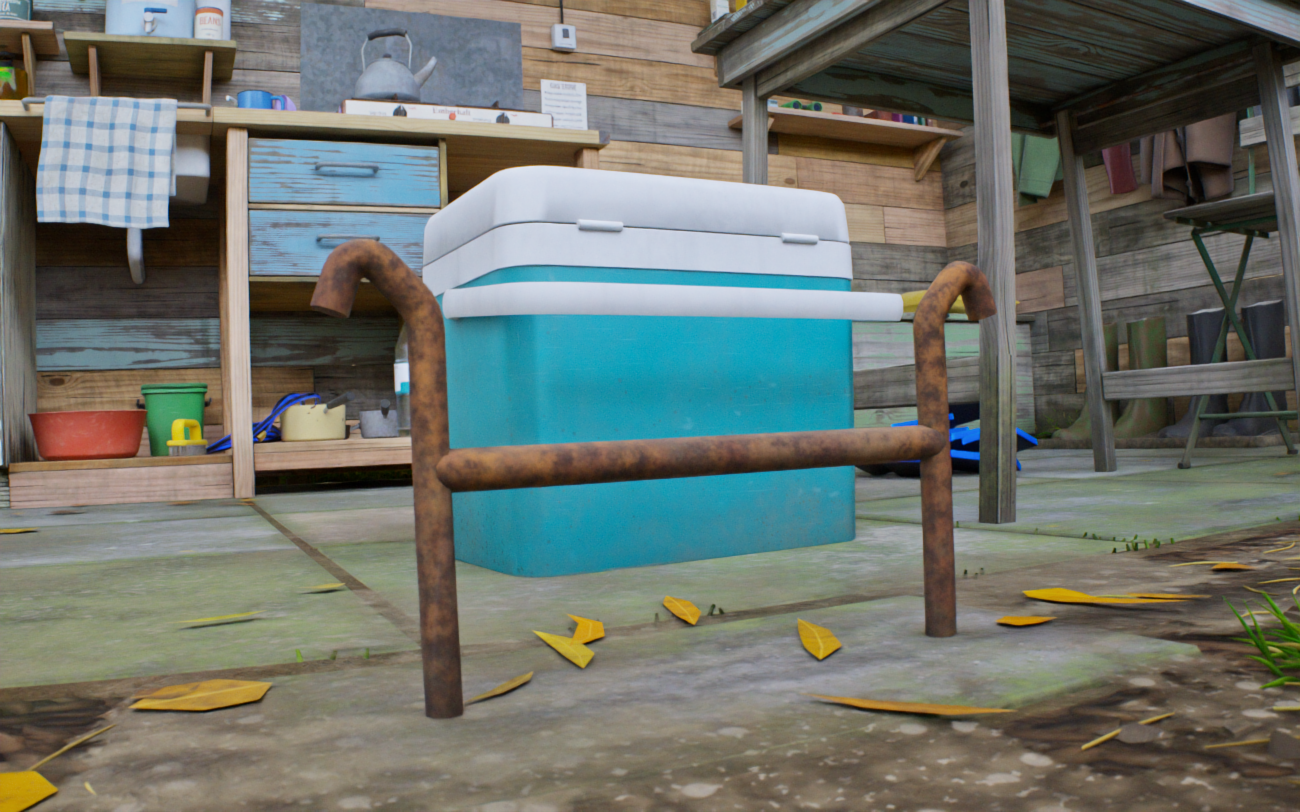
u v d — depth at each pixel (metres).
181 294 2.684
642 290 0.791
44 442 2.148
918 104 1.675
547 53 3.152
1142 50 1.530
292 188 2.282
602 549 0.840
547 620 0.630
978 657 0.460
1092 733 0.350
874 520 1.149
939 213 3.780
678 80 3.340
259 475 2.752
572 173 0.839
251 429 2.227
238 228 2.230
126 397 2.614
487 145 2.530
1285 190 1.394
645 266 0.863
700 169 3.359
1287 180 1.389
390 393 2.915
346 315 0.395
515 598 0.720
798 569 0.799
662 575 0.804
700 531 0.885
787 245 0.935
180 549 1.130
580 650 0.514
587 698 0.429
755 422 0.915
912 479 1.846
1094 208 3.131
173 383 2.462
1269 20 1.281
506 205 0.824
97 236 2.596
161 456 2.389
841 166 3.600
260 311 2.771
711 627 0.571
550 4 3.164
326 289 0.390
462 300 0.866
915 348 0.519
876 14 1.237
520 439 0.823
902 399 1.178
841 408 0.962
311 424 2.394
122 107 2.047
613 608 0.664
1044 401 3.360
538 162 2.721
